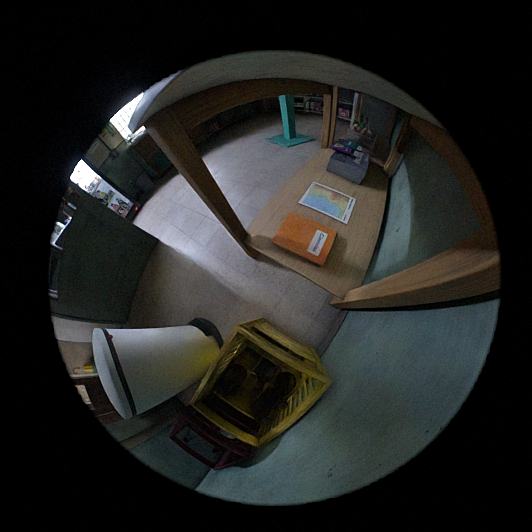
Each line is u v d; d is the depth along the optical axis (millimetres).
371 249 465
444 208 109
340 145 478
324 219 522
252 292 701
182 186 1091
